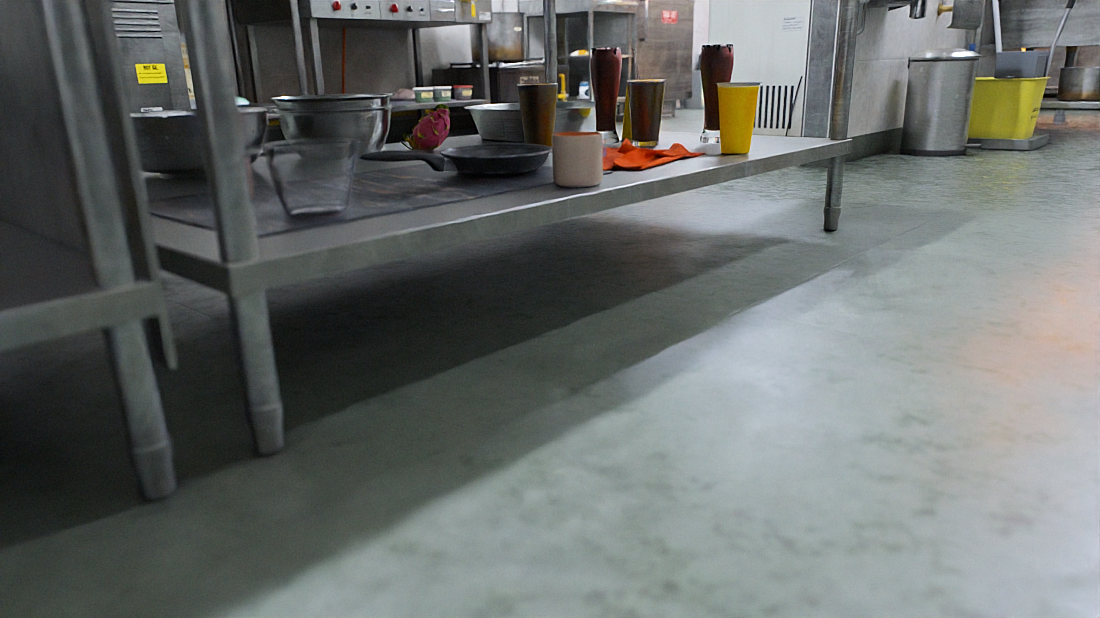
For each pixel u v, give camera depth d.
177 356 1.152
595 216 2.151
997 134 3.501
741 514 0.712
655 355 1.108
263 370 0.814
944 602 0.590
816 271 1.529
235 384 1.042
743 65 3.564
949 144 3.257
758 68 3.518
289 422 0.924
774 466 0.795
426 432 0.889
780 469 0.789
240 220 0.764
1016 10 4.202
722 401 0.951
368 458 0.833
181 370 1.097
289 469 0.814
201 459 0.840
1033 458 0.797
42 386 1.052
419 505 0.740
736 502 0.731
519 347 1.153
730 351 1.116
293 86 4.481
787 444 0.840
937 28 3.656
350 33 4.687
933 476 0.768
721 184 2.665
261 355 0.808
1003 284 1.410
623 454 0.827
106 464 0.834
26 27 0.782
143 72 3.180
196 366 1.111
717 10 3.586
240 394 1.009
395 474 0.798
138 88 3.179
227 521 0.722
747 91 1.541
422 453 0.841
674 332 1.201
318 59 3.788
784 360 1.077
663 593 0.608
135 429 0.732
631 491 0.755
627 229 1.969
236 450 0.858
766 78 3.504
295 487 0.778
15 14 0.796
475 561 0.653
